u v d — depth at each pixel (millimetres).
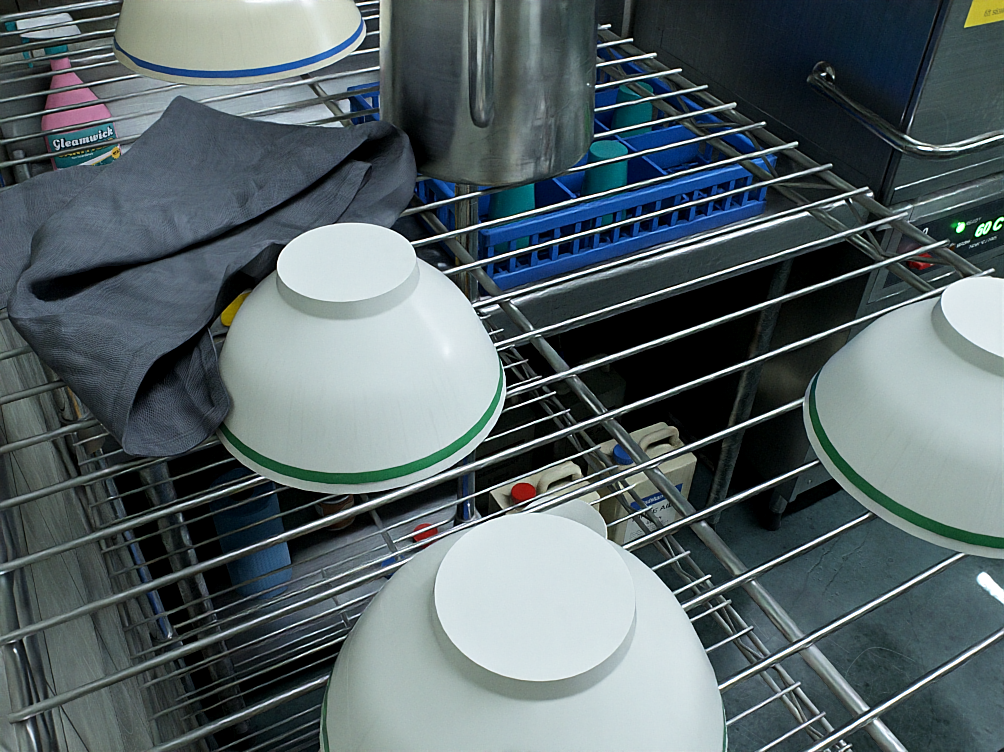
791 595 1945
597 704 209
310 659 1799
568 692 206
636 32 1903
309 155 441
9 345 773
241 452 324
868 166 1457
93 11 1416
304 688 262
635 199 1279
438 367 318
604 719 209
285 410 310
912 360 313
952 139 1434
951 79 1339
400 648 224
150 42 559
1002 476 294
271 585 1600
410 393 312
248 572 1563
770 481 328
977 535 301
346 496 1696
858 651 1846
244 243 415
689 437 1994
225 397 325
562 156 474
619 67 651
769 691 1775
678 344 2119
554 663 206
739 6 1602
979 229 1621
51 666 462
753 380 1728
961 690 1784
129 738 680
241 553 298
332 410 307
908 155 1343
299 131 468
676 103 1530
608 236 1352
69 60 1424
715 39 1683
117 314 369
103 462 920
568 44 438
